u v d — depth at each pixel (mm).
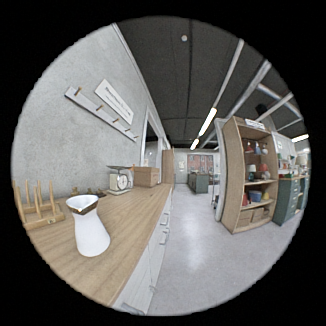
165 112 2520
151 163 4585
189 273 252
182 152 5822
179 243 658
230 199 841
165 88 1461
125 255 69
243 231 507
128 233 127
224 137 1048
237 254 252
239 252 260
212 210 1400
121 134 612
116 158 577
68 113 159
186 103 1955
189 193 3010
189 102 1888
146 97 1030
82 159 289
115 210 219
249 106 1102
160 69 905
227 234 599
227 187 974
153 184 716
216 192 2801
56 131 129
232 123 757
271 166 522
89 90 212
